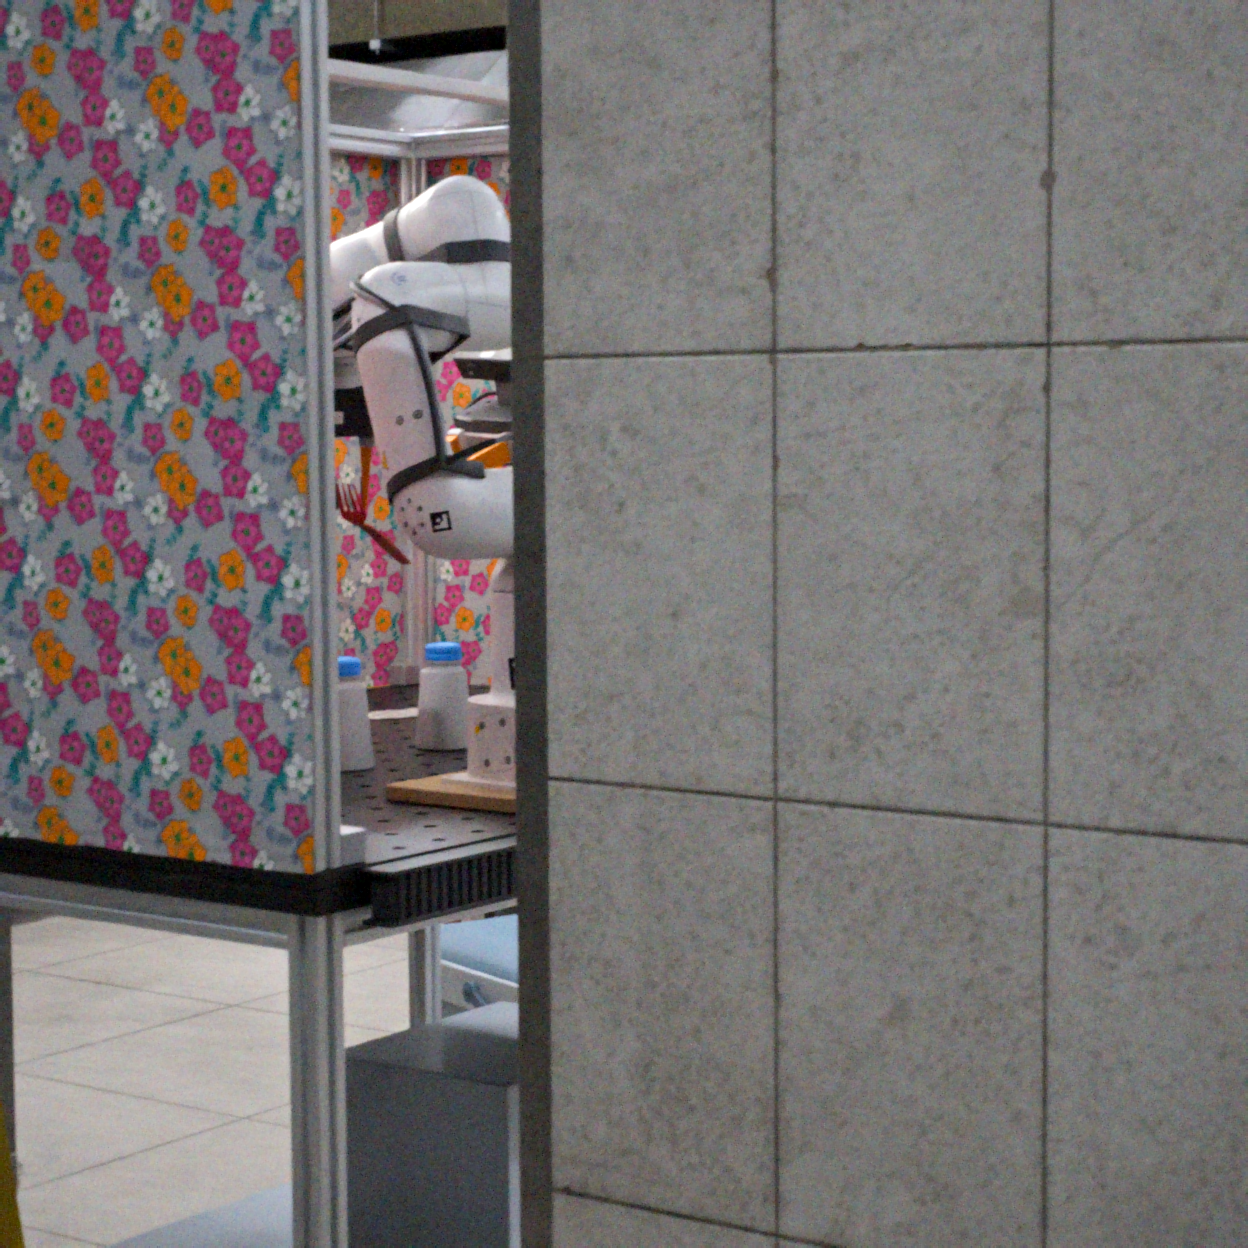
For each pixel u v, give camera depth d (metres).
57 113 2.072
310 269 1.940
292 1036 2.013
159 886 2.074
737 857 1.776
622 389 1.803
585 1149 1.869
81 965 5.569
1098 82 1.584
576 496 1.833
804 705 1.736
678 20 1.755
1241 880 1.567
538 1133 1.891
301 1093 2.014
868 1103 1.729
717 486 1.763
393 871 1.999
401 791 2.335
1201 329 1.557
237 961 5.595
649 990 1.826
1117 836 1.611
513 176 1.842
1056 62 1.599
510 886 2.119
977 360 1.644
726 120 1.739
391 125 7.824
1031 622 1.635
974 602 1.657
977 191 1.635
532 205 1.835
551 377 1.838
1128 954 1.613
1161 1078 1.606
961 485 1.656
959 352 1.651
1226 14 1.534
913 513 1.678
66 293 2.081
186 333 2.003
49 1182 3.988
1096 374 1.598
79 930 5.952
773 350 1.730
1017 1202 1.670
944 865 1.683
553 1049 1.880
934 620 1.675
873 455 1.692
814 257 1.707
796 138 1.709
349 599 3.314
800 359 1.719
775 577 1.742
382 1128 2.870
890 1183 1.724
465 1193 2.805
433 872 2.038
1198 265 1.555
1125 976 1.615
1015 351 1.628
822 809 1.733
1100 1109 1.632
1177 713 1.583
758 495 1.745
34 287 2.098
